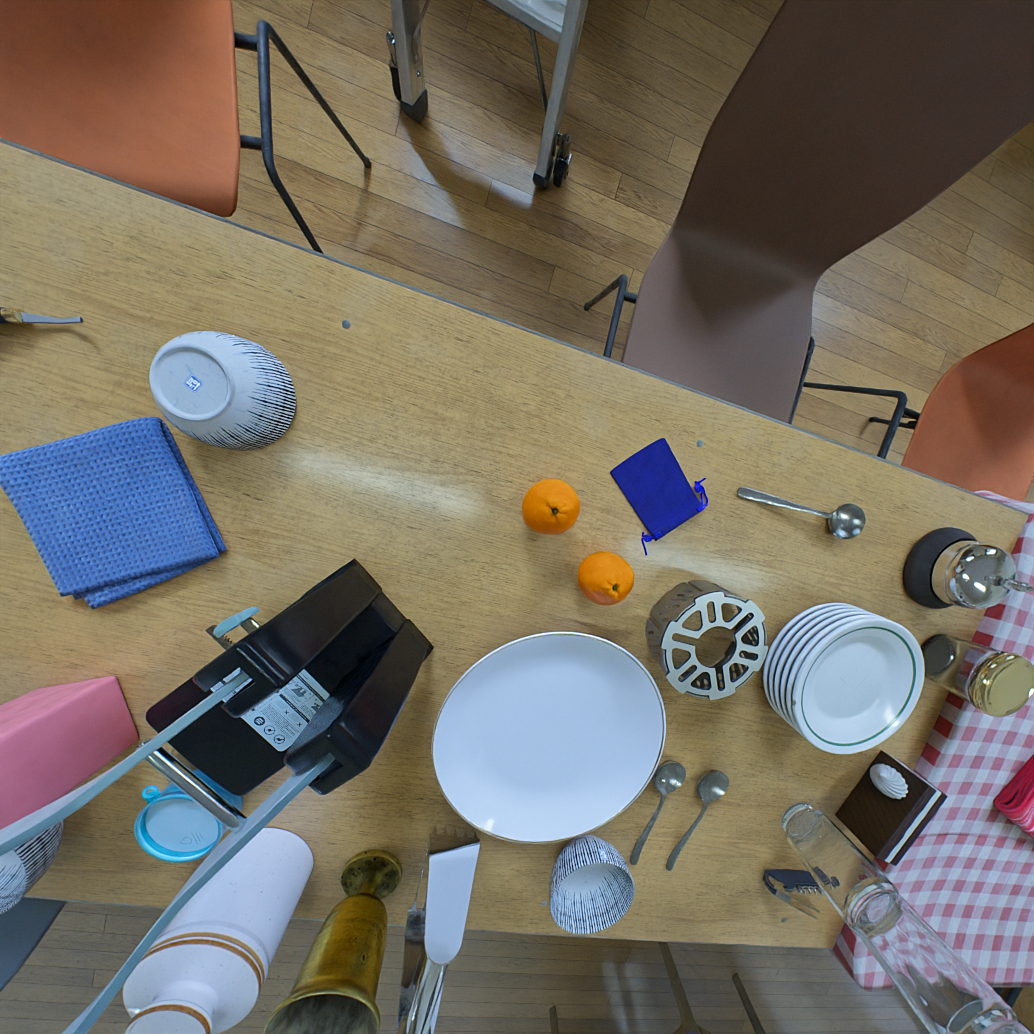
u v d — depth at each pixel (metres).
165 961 0.252
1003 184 1.125
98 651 0.300
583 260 0.984
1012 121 0.390
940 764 0.435
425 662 0.342
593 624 0.361
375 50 0.847
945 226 1.118
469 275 0.949
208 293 0.274
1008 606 0.411
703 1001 1.481
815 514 0.379
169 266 0.268
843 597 0.399
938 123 0.405
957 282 1.153
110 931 1.077
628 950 1.379
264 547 0.307
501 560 0.338
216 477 0.294
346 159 0.872
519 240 0.954
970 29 0.337
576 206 0.961
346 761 0.200
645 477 0.343
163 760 0.181
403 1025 0.271
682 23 0.931
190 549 0.289
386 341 0.297
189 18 0.461
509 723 0.356
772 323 0.636
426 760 0.358
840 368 1.139
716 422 0.348
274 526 0.306
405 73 0.765
